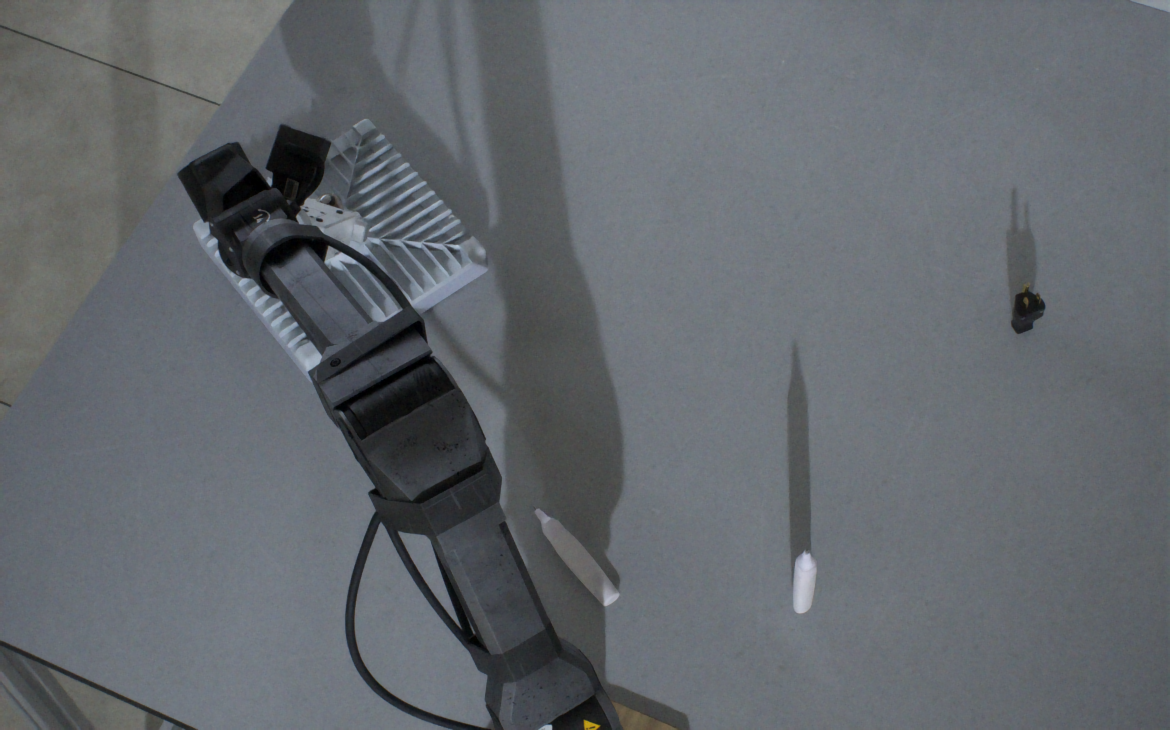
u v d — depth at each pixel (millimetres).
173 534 1770
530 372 1835
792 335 1840
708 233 1902
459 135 1977
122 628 1726
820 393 1807
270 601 1732
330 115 1999
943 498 1747
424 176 1954
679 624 1700
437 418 1378
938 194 1911
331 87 2017
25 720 2055
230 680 1696
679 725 1655
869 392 1805
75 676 1715
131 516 1781
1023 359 1814
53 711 2053
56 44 3235
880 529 1735
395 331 1420
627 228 1910
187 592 1740
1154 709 1640
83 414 1837
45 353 2935
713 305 1861
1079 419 1779
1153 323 1826
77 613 1736
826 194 1918
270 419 1824
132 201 3067
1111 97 1958
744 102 1979
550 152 1961
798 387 1811
